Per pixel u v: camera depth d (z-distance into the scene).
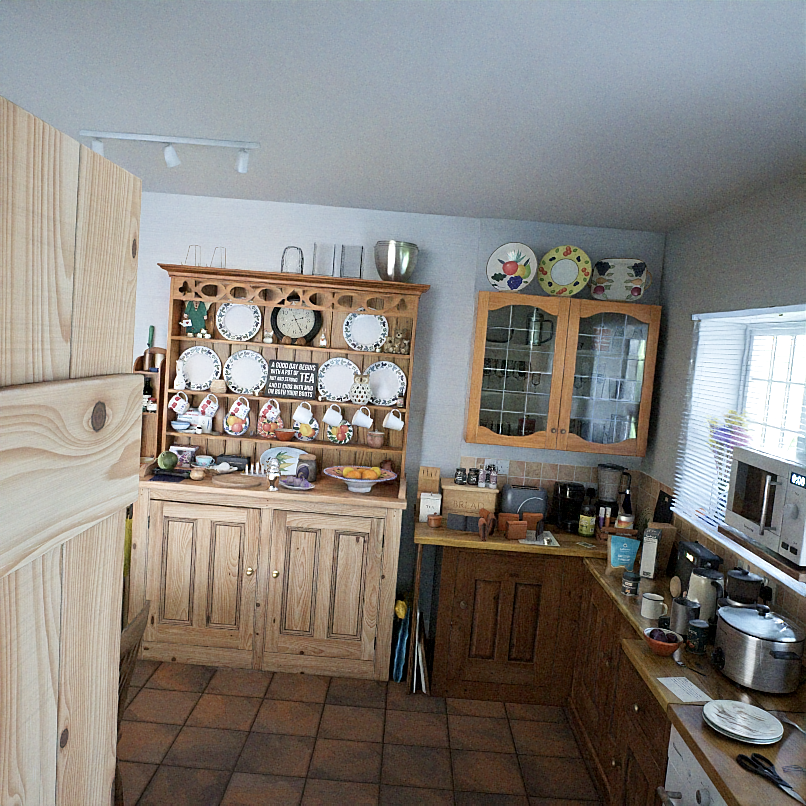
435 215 4.216
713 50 1.697
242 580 3.832
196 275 4.064
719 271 3.381
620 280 4.068
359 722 3.429
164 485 3.771
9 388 0.481
